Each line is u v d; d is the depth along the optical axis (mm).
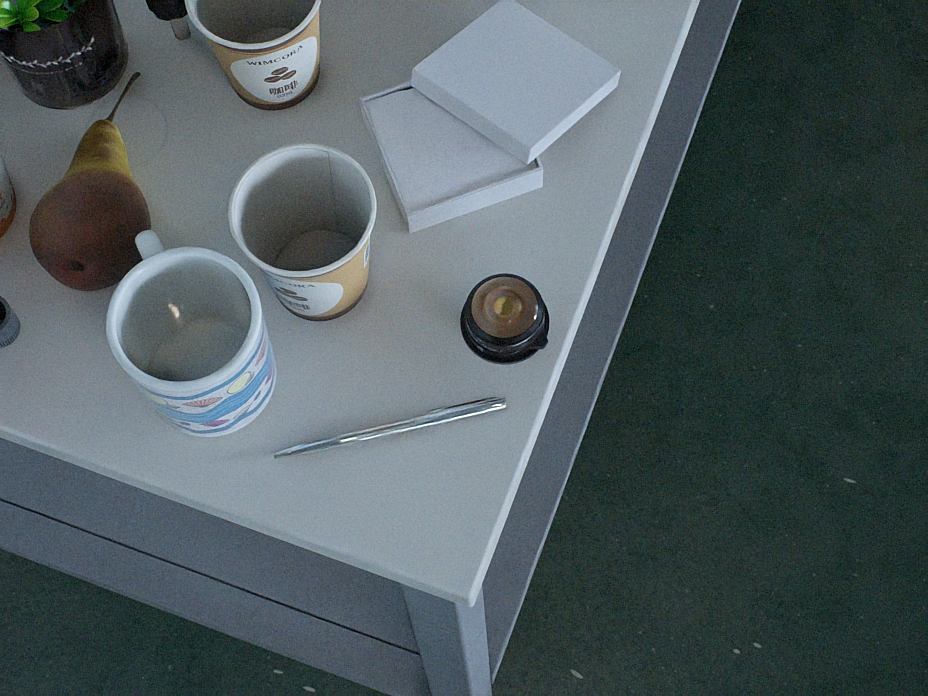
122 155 981
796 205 1925
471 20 1039
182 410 888
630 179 1002
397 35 1037
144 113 1022
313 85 1020
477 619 1178
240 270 878
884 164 1941
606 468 1815
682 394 1844
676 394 1844
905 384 1840
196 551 1537
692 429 1829
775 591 1759
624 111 1012
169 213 996
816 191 1931
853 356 1854
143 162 1009
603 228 984
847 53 1998
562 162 1001
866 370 1848
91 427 947
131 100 1026
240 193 902
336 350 960
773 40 2007
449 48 992
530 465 1558
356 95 1022
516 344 928
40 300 978
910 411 1828
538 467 1557
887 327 1866
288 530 922
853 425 1825
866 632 1740
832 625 1744
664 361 1859
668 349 1864
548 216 988
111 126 995
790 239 1909
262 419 946
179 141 1014
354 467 934
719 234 1914
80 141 988
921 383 1840
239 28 1023
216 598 1520
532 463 1559
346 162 905
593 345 1600
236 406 904
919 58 1992
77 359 963
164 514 1551
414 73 981
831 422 1827
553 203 991
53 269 935
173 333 954
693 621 1750
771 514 1791
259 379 904
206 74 1031
